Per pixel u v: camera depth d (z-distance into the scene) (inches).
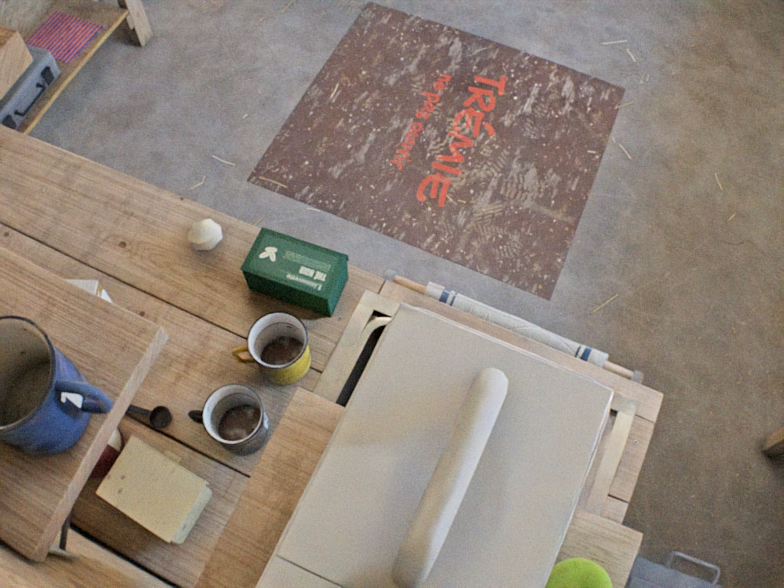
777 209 86.44
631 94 94.34
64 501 19.74
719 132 91.72
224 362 42.39
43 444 19.09
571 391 20.67
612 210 86.27
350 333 43.04
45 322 22.04
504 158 89.51
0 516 19.34
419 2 101.97
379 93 94.20
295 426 29.84
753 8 103.44
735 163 89.50
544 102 93.46
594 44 98.40
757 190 87.68
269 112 93.18
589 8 101.74
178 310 43.86
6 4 85.90
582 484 19.54
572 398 20.58
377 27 99.60
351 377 42.75
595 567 24.83
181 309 44.16
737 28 101.02
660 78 95.75
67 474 19.94
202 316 43.68
